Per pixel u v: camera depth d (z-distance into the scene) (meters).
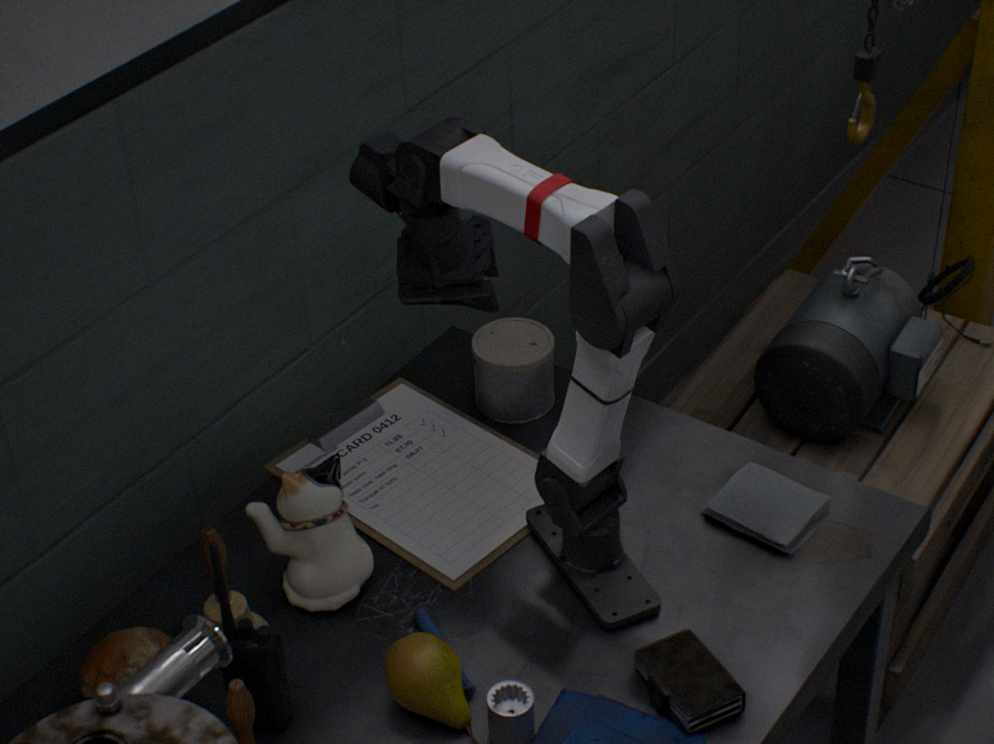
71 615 1.847
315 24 1.862
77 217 1.653
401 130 2.069
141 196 1.719
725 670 1.643
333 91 1.929
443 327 2.310
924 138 3.772
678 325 2.995
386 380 2.092
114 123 1.653
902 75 3.554
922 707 2.437
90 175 1.649
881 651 1.970
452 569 1.806
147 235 1.746
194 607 1.782
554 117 2.376
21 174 1.574
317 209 1.978
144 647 1.655
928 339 2.294
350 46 1.928
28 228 1.603
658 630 1.730
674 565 1.807
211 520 2.006
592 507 1.762
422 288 1.778
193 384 1.891
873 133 3.523
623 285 1.513
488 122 2.233
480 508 1.884
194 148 1.762
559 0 2.282
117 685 1.637
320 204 1.980
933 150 3.727
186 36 1.697
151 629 1.687
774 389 2.294
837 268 2.403
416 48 2.039
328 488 1.733
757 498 1.859
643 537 1.844
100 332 1.735
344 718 1.650
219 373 1.924
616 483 1.765
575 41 2.355
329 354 2.099
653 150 2.677
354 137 1.992
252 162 1.849
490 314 2.409
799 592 1.768
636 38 2.504
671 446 1.969
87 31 1.584
